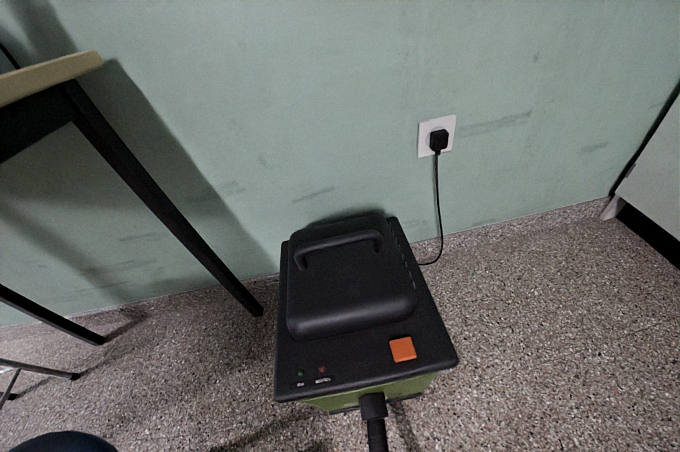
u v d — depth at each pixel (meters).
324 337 0.373
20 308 0.597
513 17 0.387
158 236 0.617
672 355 0.491
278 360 0.391
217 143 0.475
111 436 0.587
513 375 0.548
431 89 0.460
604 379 0.498
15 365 0.578
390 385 0.375
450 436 0.493
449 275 0.770
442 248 0.734
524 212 0.760
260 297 0.836
